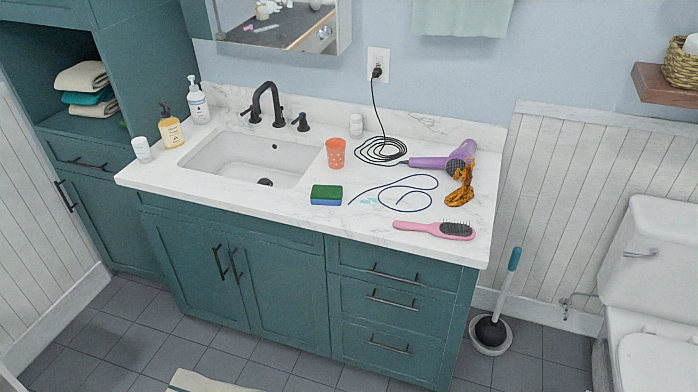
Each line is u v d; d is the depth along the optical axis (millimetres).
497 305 1801
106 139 1591
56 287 1948
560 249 1746
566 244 1723
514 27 1313
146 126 1566
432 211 1316
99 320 2047
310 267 1453
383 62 1507
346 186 1413
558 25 1272
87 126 1665
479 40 1367
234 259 1567
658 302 1505
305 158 1704
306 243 1395
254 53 1656
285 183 1710
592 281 1792
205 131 1685
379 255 1321
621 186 1504
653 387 1301
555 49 1313
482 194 1377
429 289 1330
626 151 1426
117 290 2183
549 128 1462
